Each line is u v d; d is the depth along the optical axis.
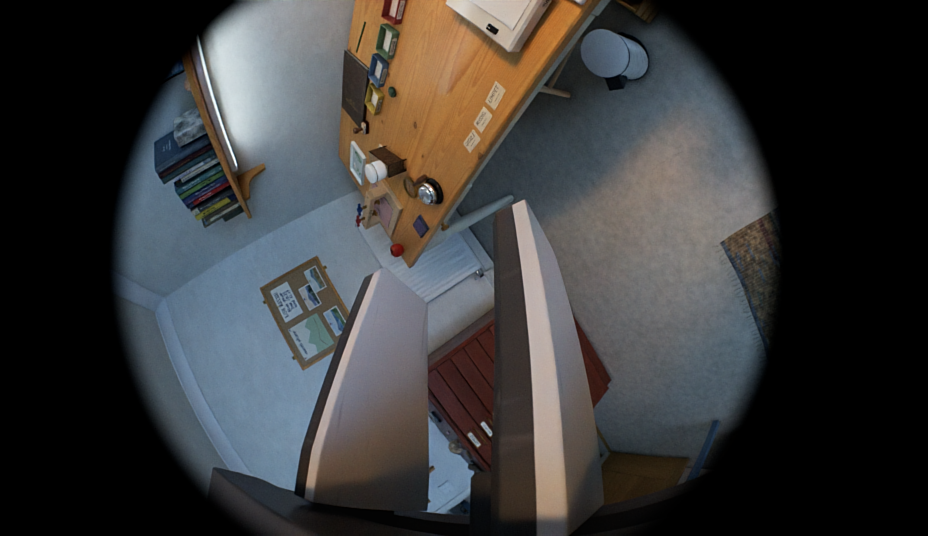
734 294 0.816
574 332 0.056
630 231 1.188
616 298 1.424
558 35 0.368
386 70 0.785
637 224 1.140
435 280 1.957
